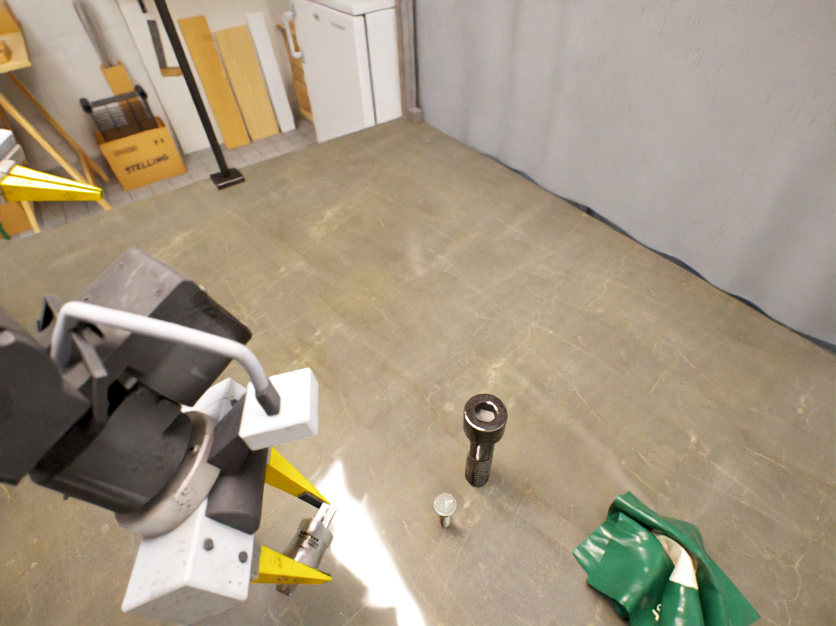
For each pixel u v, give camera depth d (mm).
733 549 438
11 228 2119
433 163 1003
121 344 197
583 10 680
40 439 173
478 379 592
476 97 963
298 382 239
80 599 434
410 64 1087
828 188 532
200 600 226
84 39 2151
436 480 500
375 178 968
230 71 2493
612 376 585
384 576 436
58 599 435
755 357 596
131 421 217
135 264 220
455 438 534
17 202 2080
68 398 175
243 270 771
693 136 629
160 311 206
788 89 525
